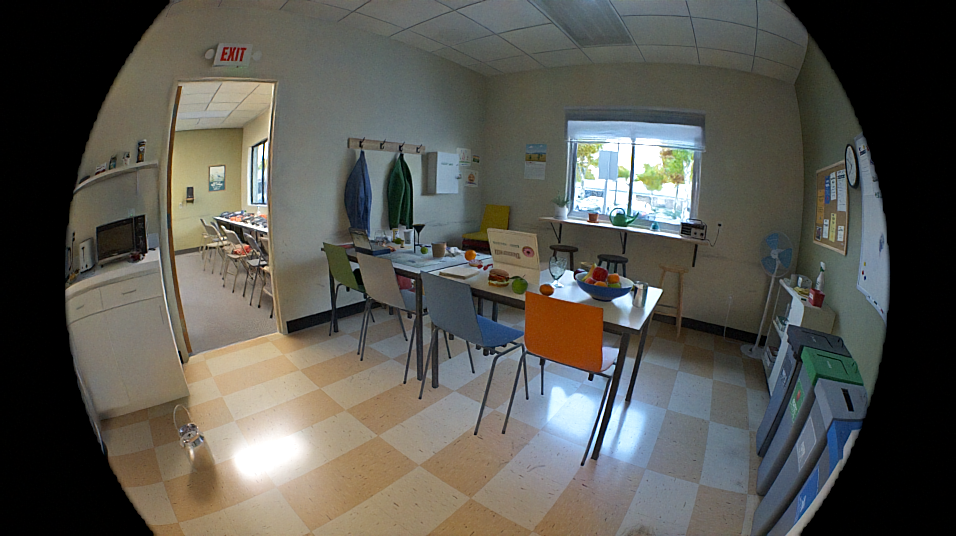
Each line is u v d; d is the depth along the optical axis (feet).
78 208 2.730
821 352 3.121
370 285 7.153
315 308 9.446
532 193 13.294
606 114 10.707
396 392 6.613
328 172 8.934
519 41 9.459
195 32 4.354
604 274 5.019
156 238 5.301
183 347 6.202
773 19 3.338
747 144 8.012
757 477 3.581
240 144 20.655
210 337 7.812
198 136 17.594
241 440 4.447
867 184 2.124
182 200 17.837
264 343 8.007
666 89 9.285
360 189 9.474
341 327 9.537
